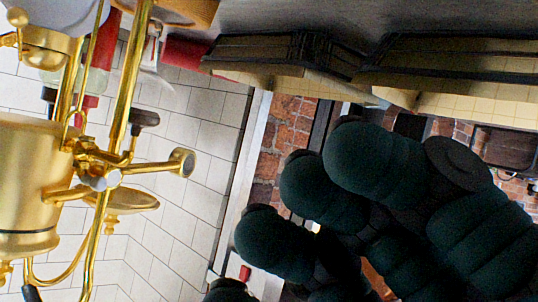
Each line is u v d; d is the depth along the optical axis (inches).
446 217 2.90
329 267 3.76
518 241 2.70
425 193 2.97
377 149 2.91
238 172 37.09
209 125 40.94
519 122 18.58
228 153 38.26
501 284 2.72
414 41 16.54
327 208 3.50
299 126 82.92
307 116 83.86
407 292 3.43
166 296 42.45
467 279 3.33
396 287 3.51
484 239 2.76
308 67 19.26
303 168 3.50
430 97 21.29
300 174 3.48
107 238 48.36
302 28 20.11
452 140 3.23
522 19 12.85
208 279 37.85
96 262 48.06
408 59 16.34
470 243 2.81
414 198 2.99
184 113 44.47
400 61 16.53
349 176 2.97
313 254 3.82
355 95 21.78
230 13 20.50
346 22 17.46
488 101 19.36
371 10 15.27
